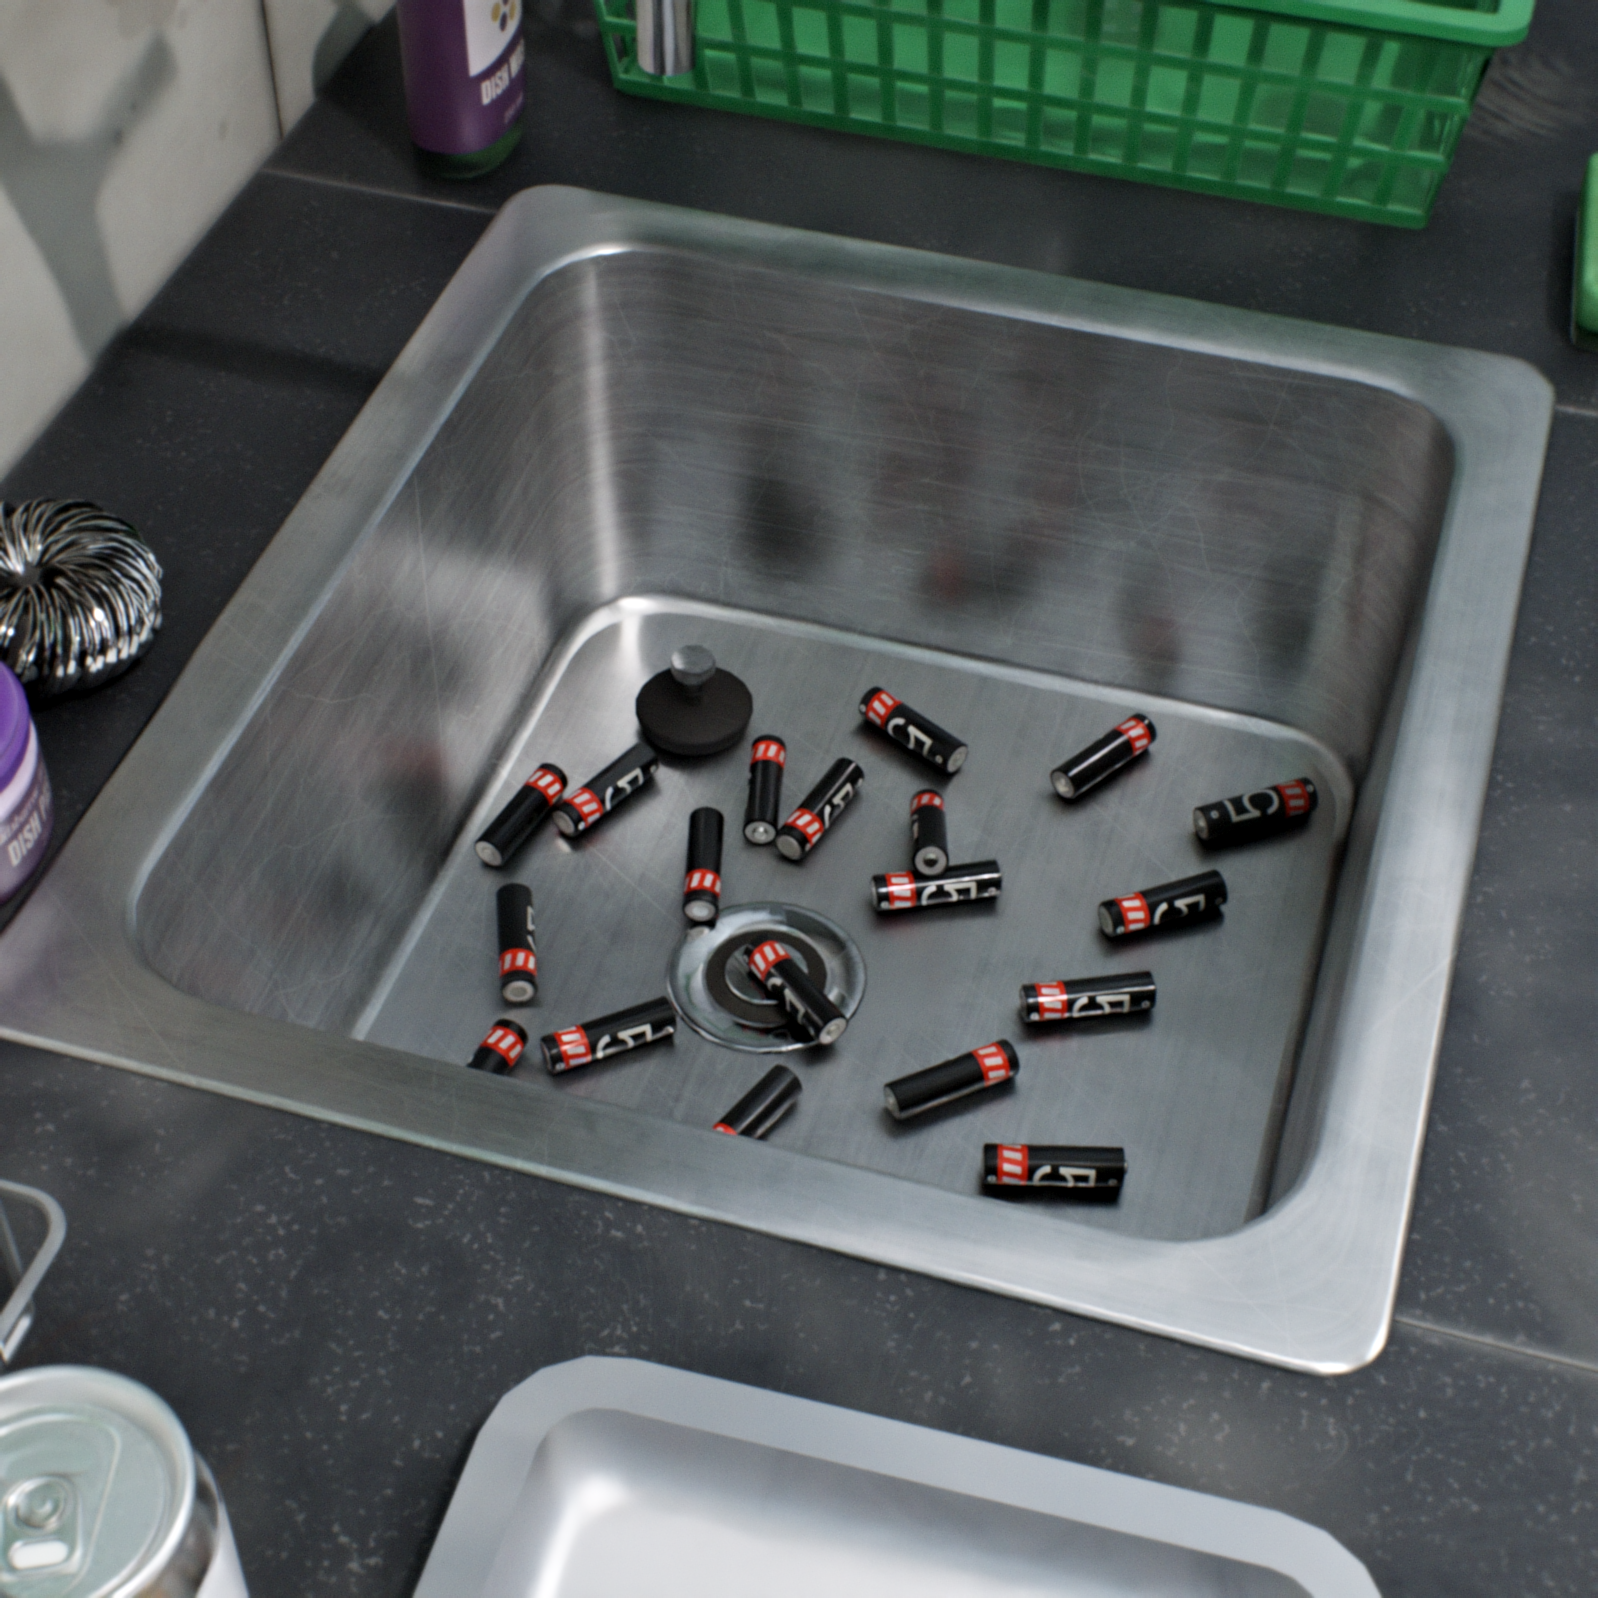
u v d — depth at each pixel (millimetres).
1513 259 1052
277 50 1094
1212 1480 673
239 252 1046
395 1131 744
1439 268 1047
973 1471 651
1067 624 1109
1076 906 1040
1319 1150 743
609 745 1100
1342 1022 777
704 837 1043
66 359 982
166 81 1010
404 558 960
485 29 1040
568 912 1035
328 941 957
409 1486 669
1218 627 1088
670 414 1099
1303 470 1028
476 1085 755
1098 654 1115
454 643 1022
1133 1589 645
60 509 876
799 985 987
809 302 1044
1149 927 1033
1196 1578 640
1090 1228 724
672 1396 665
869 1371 694
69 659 859
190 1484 529
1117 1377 694
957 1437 658
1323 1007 891
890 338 1044
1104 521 1070
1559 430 976
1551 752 858
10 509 891
